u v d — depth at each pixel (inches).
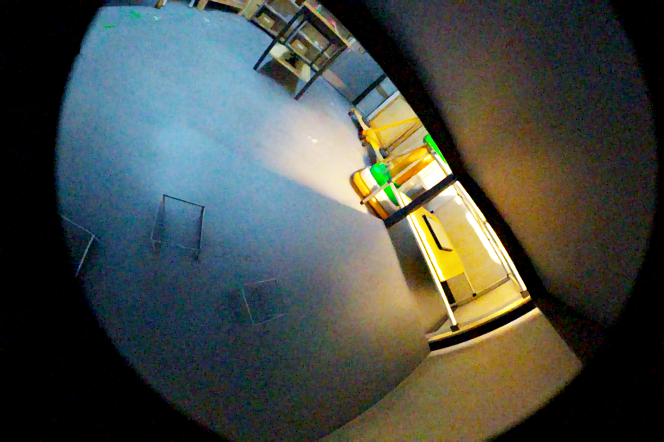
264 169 19.21
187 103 22.88
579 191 3.39
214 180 12.96
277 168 34.78
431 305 43.35
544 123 4.05
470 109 9.97
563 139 3.41
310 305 12.46
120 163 5.67
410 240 65.29
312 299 13.06
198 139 13.46
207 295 7.11
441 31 6.06
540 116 4.08
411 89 15.95
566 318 4.68
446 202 70.75
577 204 3.69
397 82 15.16
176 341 3.60
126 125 6.74
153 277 4.87
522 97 4.48
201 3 40.52
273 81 61.10
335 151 64.98
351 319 14.10
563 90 2.48
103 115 4.71
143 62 15.32
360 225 27.74
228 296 8.19
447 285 56.53
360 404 6.72
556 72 2.38
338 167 58.21
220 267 9.14
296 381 6.39
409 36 9.28
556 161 4.30
